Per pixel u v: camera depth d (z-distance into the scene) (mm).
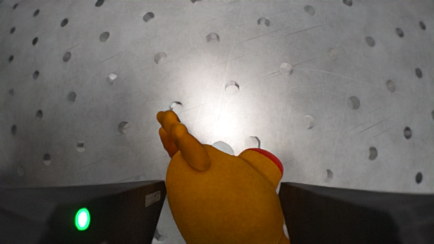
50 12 211
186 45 190
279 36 186
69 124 187
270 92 179
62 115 189
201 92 183
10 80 202
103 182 177
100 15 203
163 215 170
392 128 168
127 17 199
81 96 190
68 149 184
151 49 192
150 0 201
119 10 202
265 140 174
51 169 182
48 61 200
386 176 162
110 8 203
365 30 183
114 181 177
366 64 178
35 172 183
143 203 87
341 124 172
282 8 190
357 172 165
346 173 165
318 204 68
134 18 199
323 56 181
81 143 192
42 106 192
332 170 167
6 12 223
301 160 170
